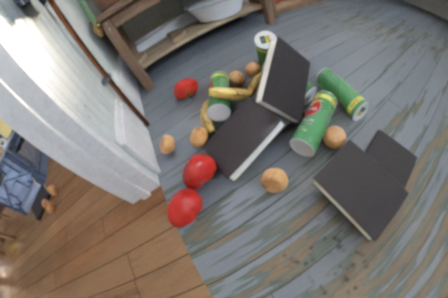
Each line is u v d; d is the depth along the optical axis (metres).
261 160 0.463
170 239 0.401
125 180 0.401
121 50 0.617
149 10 0.826
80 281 0.355
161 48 0.820
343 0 1.011
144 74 0.752
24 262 0.428
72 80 0.287
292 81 0.427
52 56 0.227
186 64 0.867
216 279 0.324
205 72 0.766
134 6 0.531
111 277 0.358
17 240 0.539
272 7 0.829
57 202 0.600
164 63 0.966
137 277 0.352
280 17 0.956
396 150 0.337
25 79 0.149
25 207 0.629
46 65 0.202
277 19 0.944
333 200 0.326
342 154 0.351
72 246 0.442
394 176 0.309
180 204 0.357
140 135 0.535
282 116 0.448
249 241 0.359
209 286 0.317
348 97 0.424
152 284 0.337
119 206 0.495
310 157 0.430
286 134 0.486
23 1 0.109
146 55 0.829
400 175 0.304
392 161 0.328
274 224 0.367
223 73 0.594
